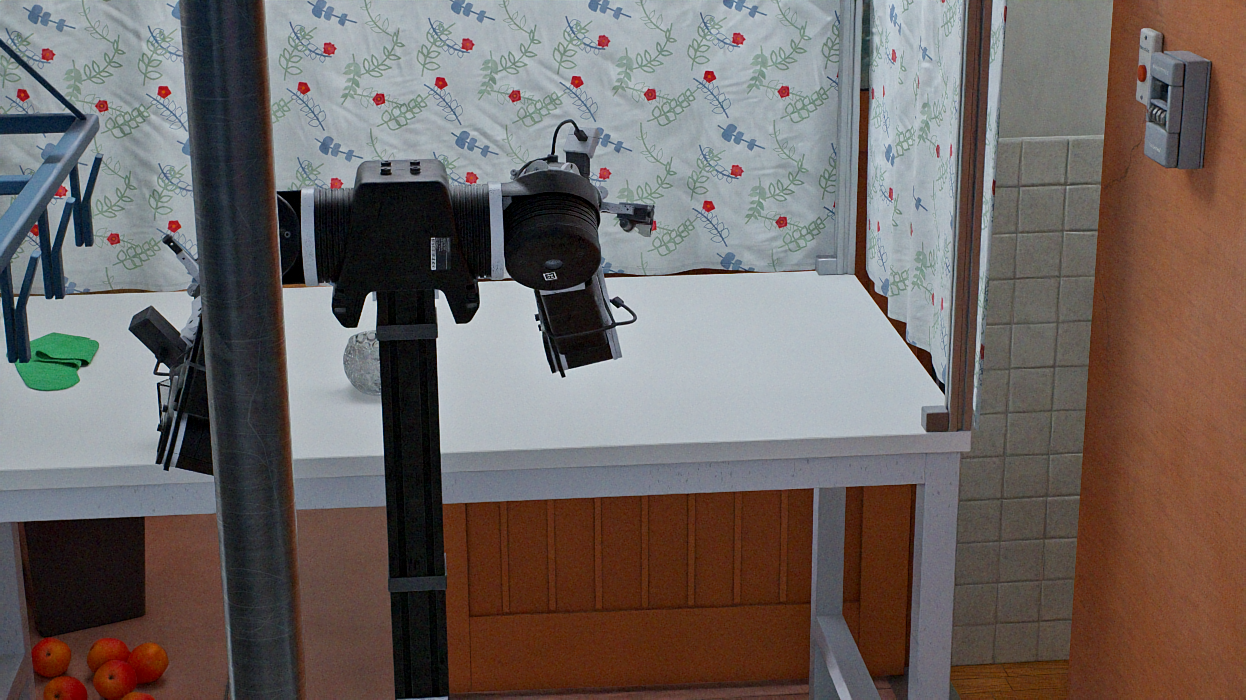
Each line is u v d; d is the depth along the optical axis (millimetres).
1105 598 2586
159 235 3182
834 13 3196
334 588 4078
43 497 2500
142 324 2273
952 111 2682
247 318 935
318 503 2537
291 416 2651
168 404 2119
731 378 2788
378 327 2111
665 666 3636
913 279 2901
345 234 2061
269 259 934
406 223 2057
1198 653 2279
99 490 2504
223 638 3864
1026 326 3546
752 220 3280
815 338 2958
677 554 3578
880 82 3155
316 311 3102
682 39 3190
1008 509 3650
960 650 3727
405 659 2242
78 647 3831
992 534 3662
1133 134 2421
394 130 3196
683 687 3664
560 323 2219
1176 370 2312
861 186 3398
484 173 3218
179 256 2329
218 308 934
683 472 2573
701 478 2578
